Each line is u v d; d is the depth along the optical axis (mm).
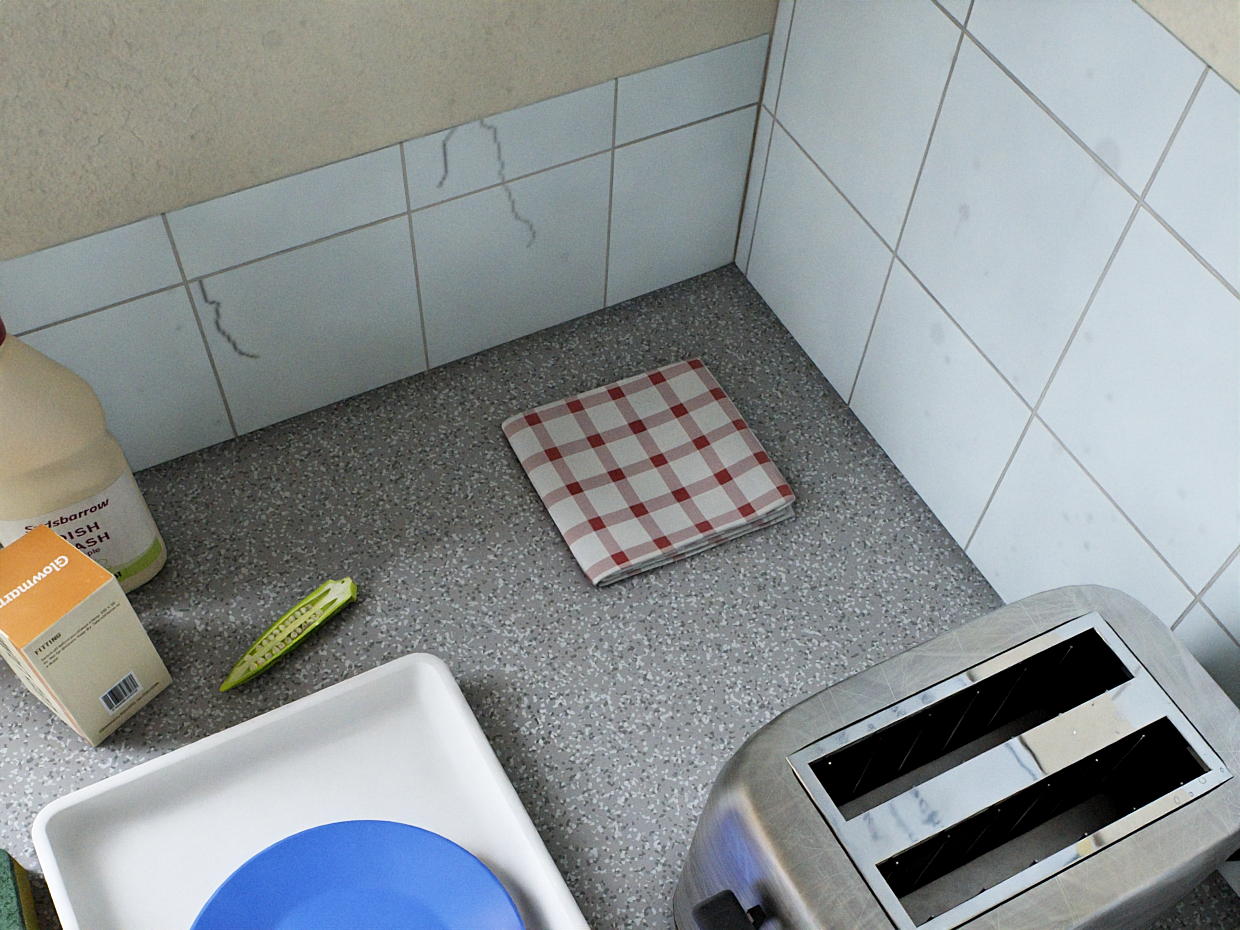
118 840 733
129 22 621
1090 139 618
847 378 907
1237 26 525
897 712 578
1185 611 692
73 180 674
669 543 841
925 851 571
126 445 841
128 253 724
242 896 700
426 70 722
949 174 720
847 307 870
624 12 754
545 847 714
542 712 788
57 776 753
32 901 711
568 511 850
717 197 919
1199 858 554
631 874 739
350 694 758
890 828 550
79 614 678
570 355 932
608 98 798
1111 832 554
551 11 729
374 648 805
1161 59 563
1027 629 604
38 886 720
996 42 647
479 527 854
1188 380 624
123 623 712
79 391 683
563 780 767
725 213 937
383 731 774
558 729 783
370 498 862
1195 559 669
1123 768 630
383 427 892
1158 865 549
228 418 865
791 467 891
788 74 821
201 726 773
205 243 743
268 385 858
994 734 657
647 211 896
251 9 645
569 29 745
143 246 725
